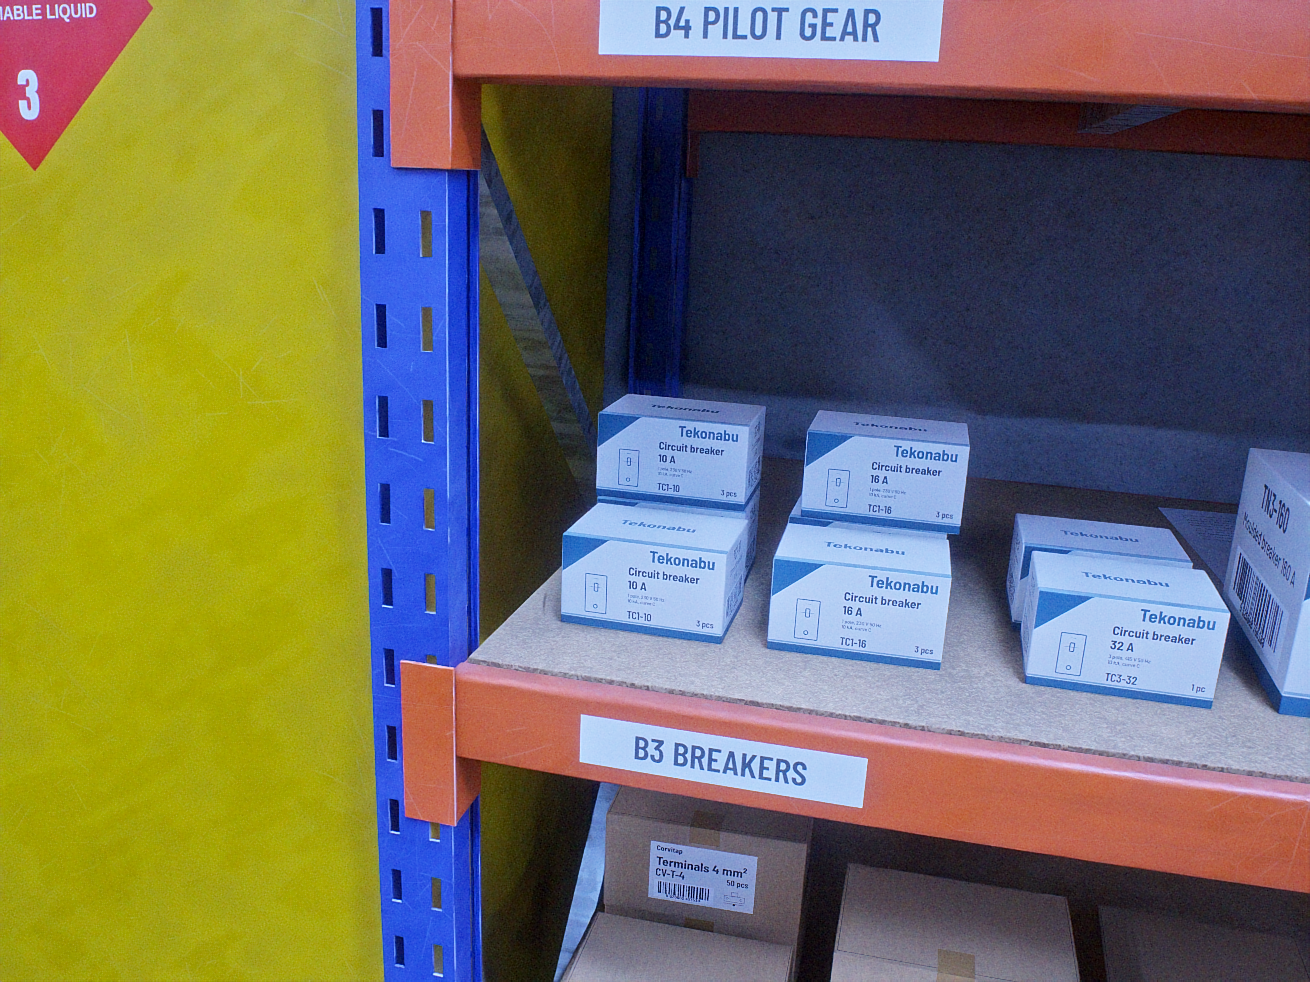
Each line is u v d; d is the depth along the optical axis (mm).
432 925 699
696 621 696
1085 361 1088
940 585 657
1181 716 622
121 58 684
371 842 789
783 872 869
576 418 879
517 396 936
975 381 1119
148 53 678
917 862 1130
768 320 1156
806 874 928
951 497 729
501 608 952
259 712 785
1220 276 1038
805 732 601
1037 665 651
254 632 768
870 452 735
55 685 828
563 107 968
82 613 803
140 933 873
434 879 867
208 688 791
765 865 870
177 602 779
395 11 553
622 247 1174
